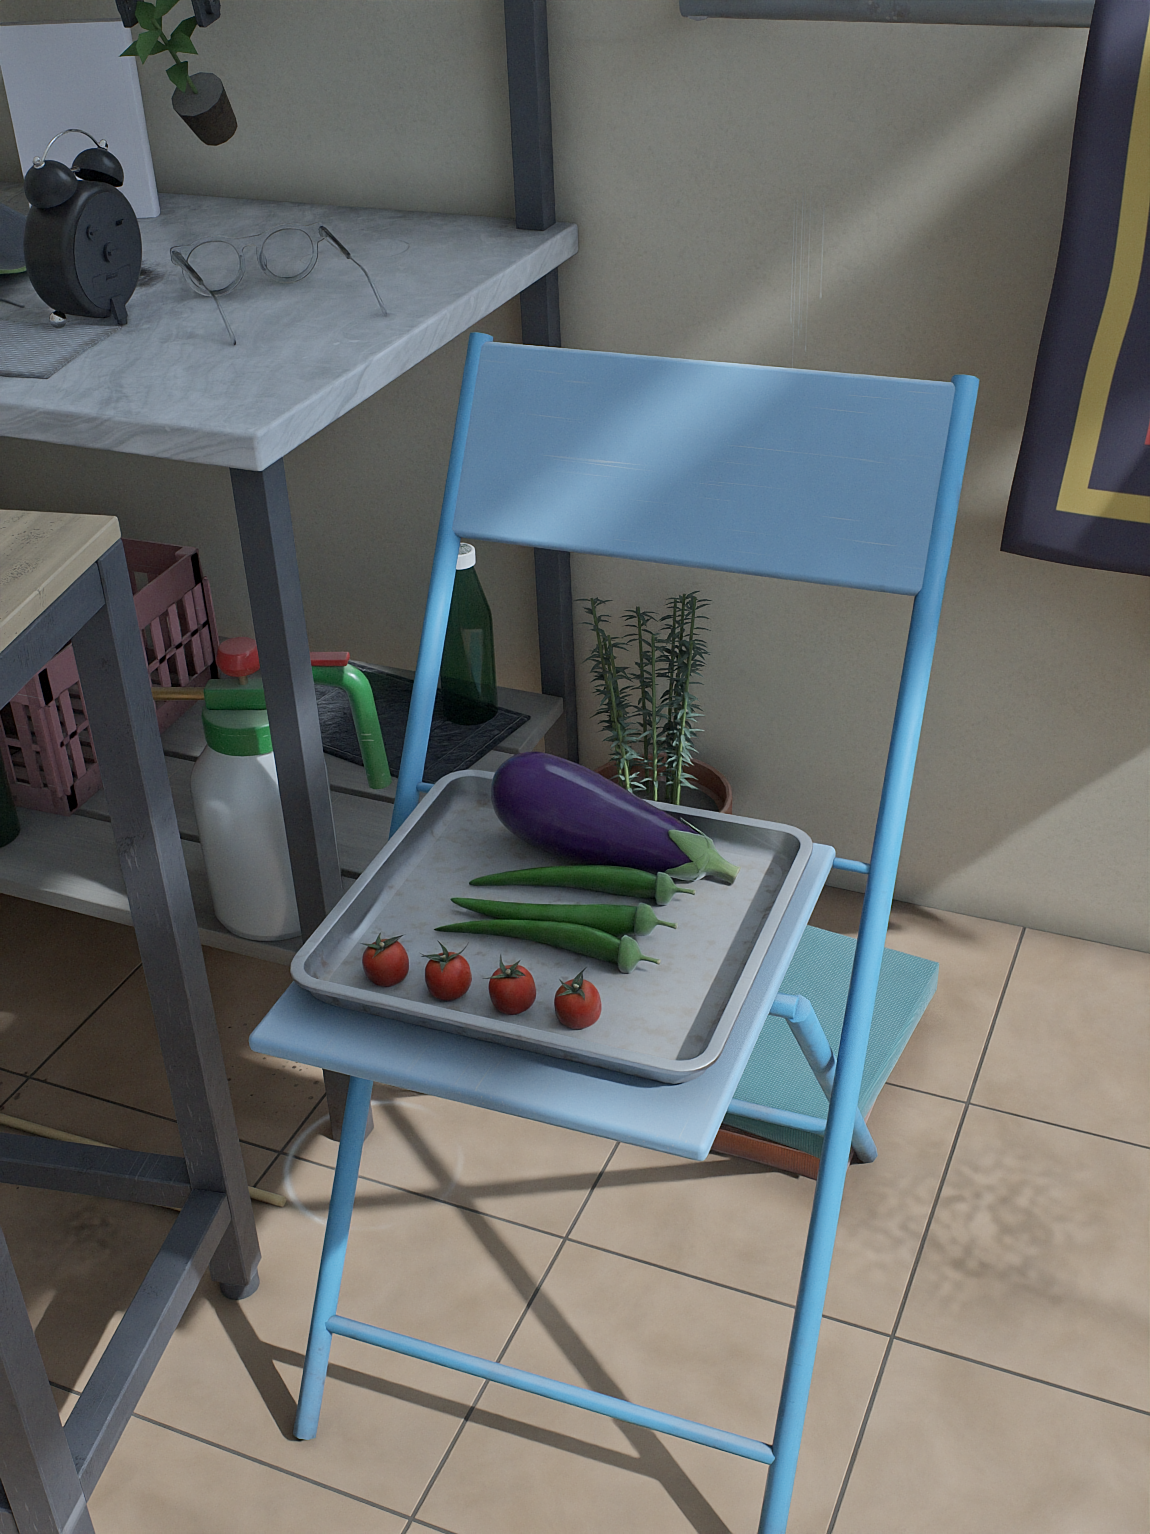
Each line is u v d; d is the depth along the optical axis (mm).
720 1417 1371
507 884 1204
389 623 2034
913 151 1522
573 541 1305
